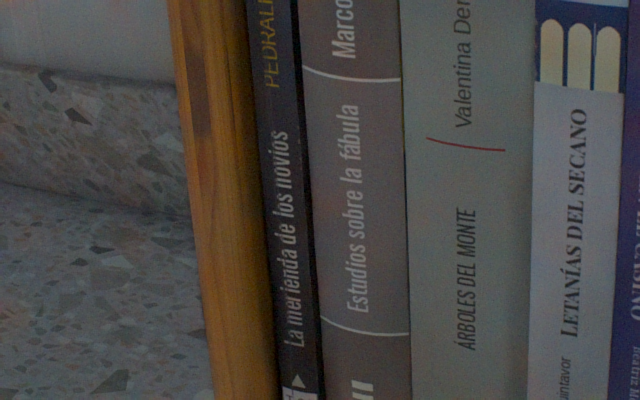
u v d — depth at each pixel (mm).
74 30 823
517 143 455
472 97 451
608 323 472
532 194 459
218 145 484
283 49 469
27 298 784
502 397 509
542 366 492
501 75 444
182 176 830
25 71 841
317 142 486
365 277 504
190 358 731
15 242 834
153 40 804
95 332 754
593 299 469
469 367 506
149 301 775
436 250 487
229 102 476
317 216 503
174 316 762
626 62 424
